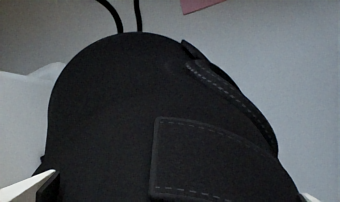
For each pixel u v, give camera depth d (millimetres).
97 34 594
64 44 611
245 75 521
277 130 504
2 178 427
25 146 466
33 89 506
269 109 509
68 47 609
